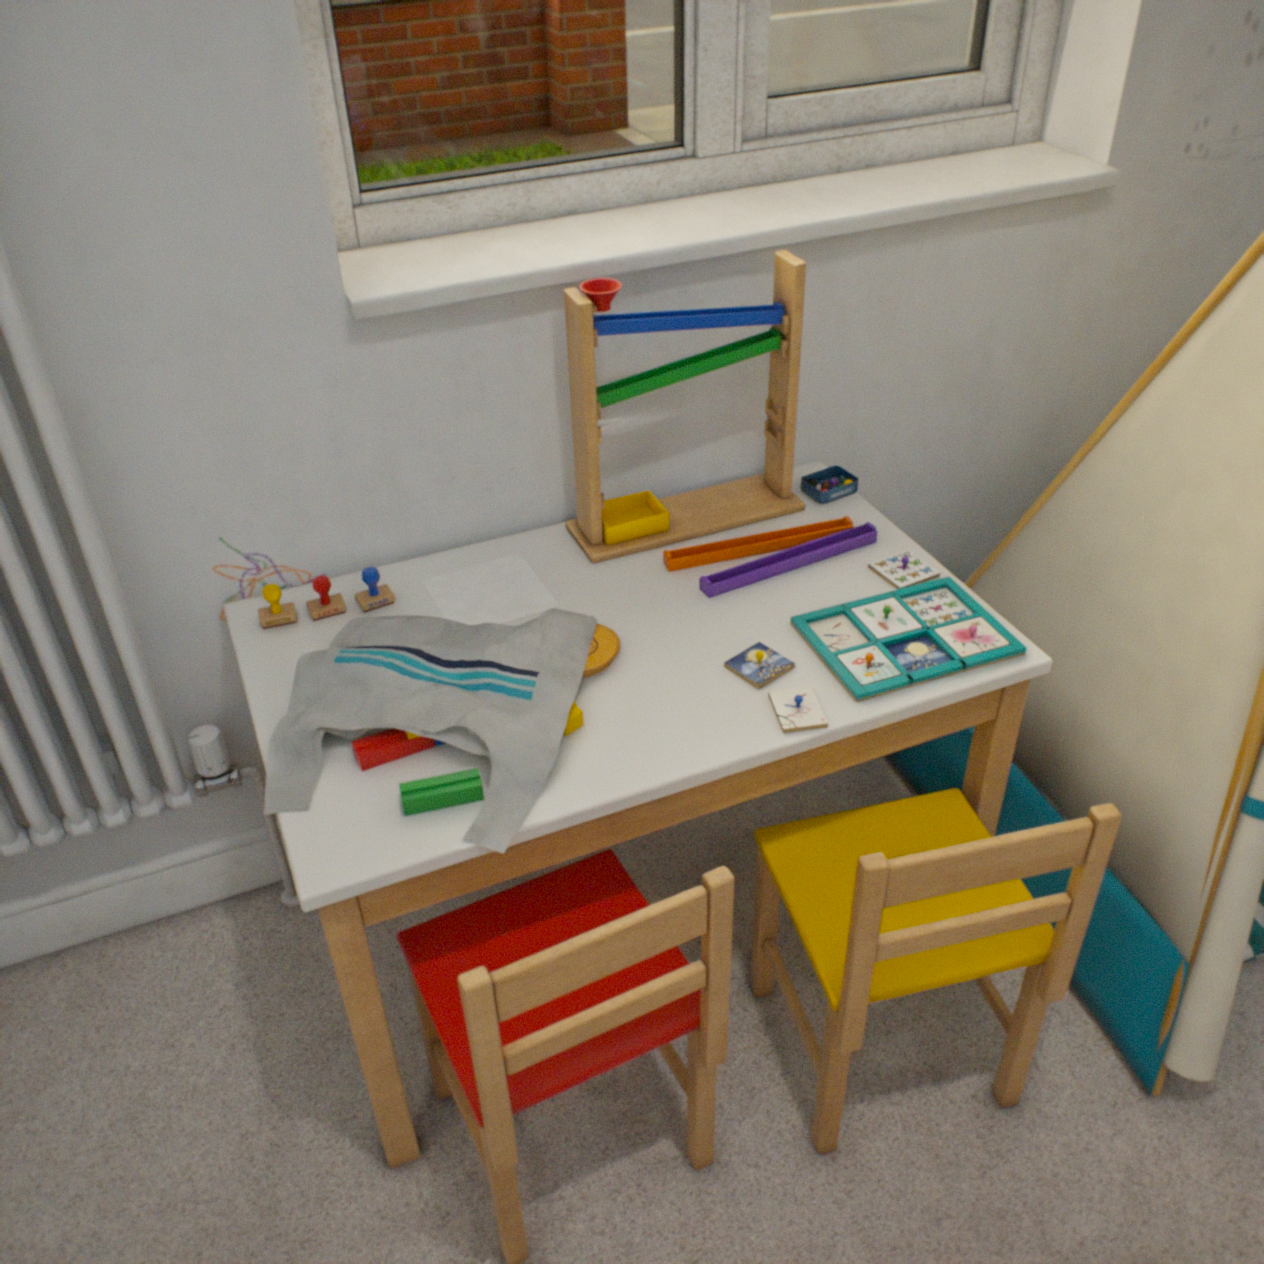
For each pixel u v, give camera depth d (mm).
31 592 1453
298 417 1560
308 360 1523
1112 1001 1676
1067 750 1785
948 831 1577
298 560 1676
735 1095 1639
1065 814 1779
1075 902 1327
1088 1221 1488
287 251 1439
